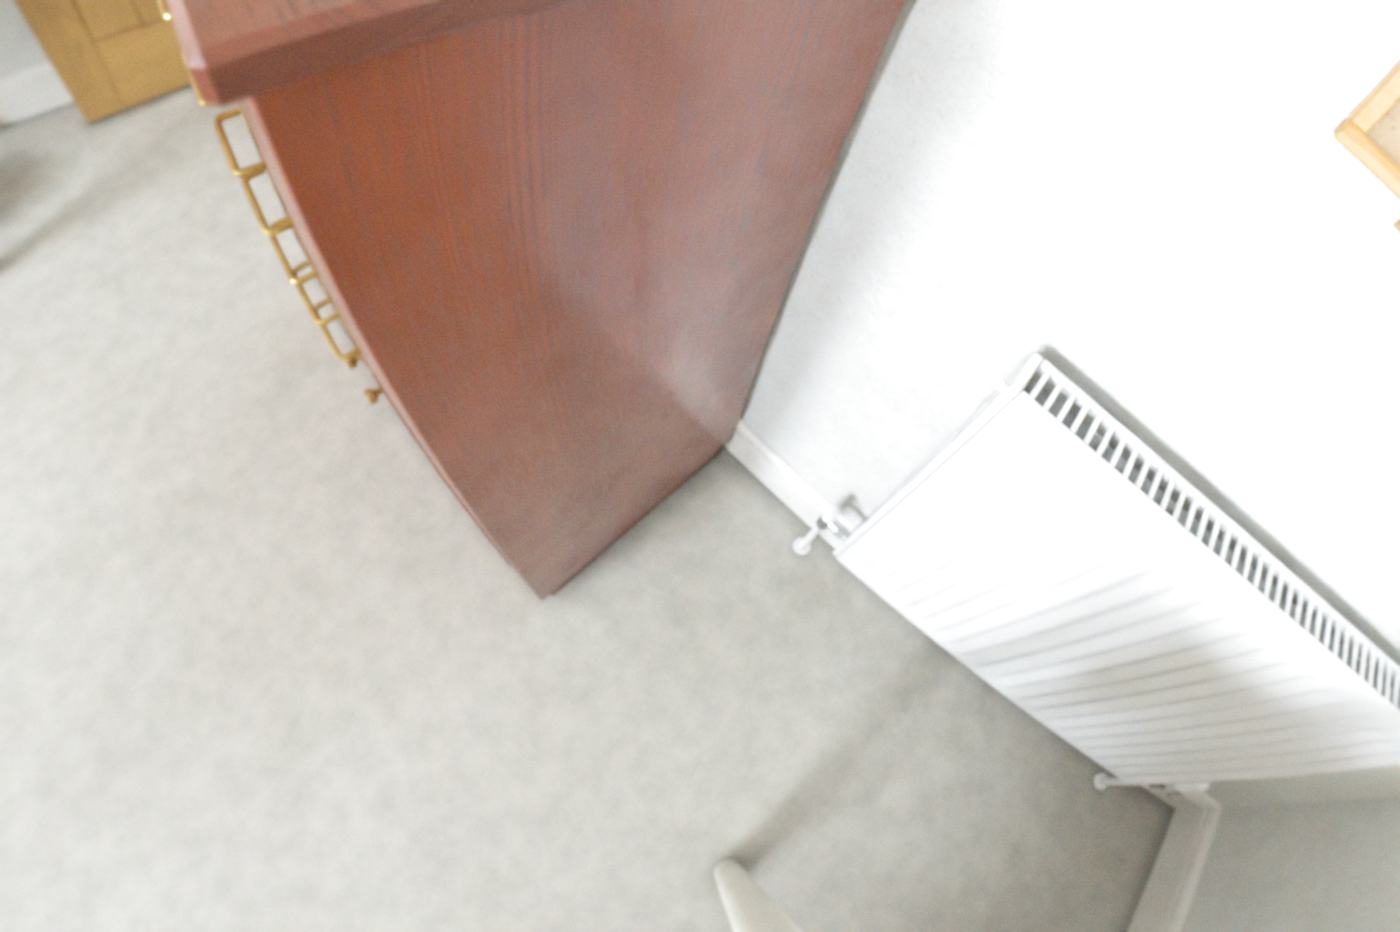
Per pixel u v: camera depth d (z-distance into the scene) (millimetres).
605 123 313
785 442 1037
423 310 279
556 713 752
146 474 616
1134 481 572
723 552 1034
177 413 693
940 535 745
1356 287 413
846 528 962
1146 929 774
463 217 267
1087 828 921
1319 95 368
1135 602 613
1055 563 655
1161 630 606
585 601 880
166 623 529
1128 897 846
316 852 474
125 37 816
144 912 319
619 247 409
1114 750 831
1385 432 448
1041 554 655
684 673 875
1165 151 454
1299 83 372
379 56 176
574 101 282
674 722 819
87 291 686
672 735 804
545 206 316
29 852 279
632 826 692
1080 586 648
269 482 728
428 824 570
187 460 667
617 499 785
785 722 886
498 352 362
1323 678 505
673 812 729
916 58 535
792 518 1129
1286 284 447
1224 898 731
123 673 459
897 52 543
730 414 982
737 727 852
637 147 352
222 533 645
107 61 803
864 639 1031
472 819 603
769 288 726
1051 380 587
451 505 869
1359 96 352
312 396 844
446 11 179
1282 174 410
